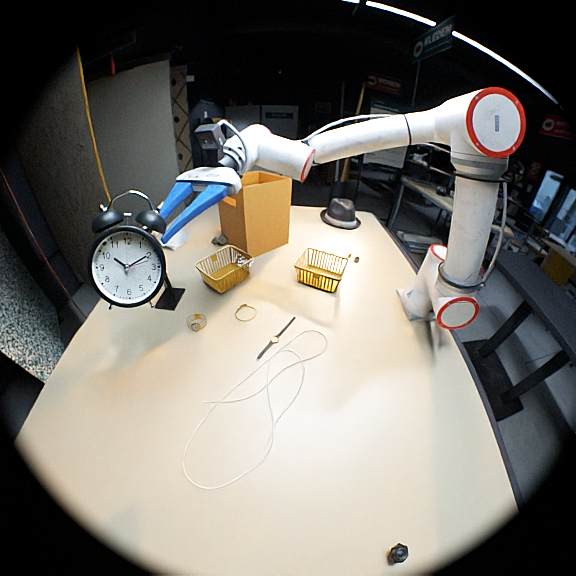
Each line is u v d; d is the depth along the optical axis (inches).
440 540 6.74
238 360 19.76
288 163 15.20
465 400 15.97
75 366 15.74
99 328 20.30
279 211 31.76
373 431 14.77
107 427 12.25
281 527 8.90
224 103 198.48
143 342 19.95
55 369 14.62
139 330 21.08
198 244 36.15
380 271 32.56
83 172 26.37
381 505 9.87
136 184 53.65
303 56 216.75
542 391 35.55
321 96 316.64
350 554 7.15
